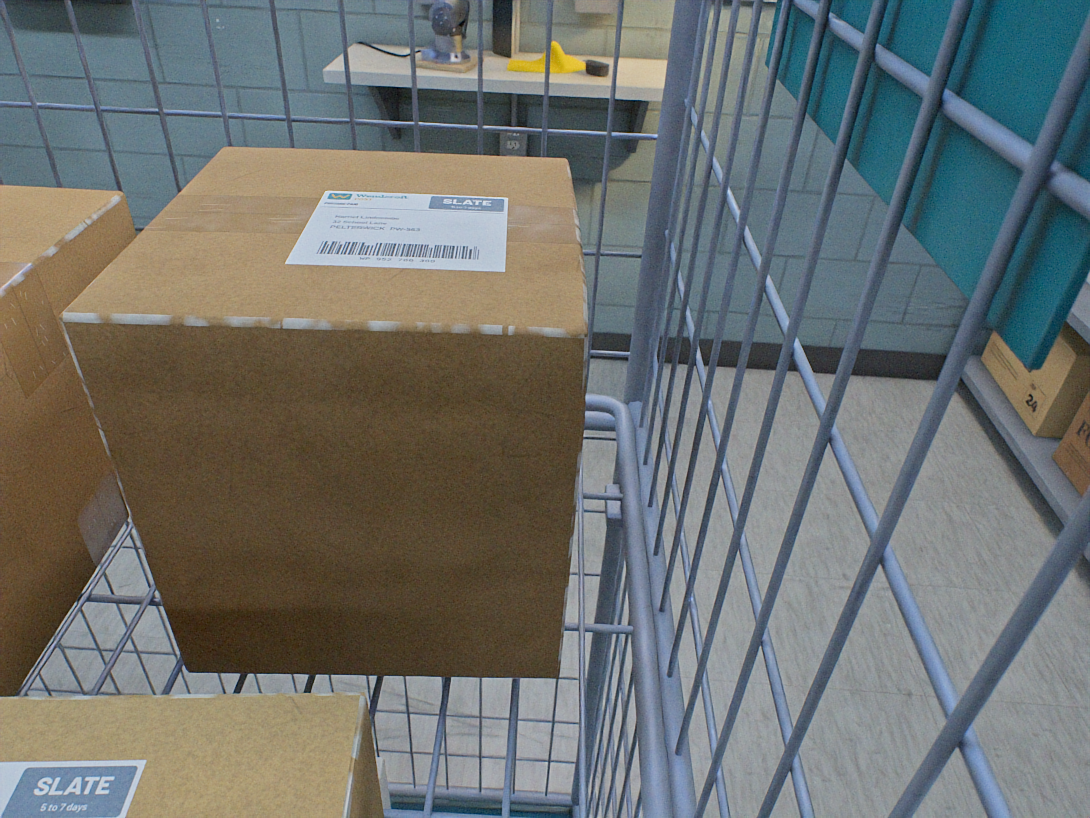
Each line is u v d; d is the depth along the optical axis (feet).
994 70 0.554
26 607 1.456
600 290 8.054
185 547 1.284
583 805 1.321
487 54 6.656
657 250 2.091
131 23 6.846
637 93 5.972
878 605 5.851
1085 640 5.650
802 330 8.171
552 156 7.280
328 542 1.275
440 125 1.972
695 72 1.700
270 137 7.352
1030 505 6.822
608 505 2.011
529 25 6.643
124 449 1.167
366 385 1.099
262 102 7.168
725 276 7.871
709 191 7.375
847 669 5.381
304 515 1.240
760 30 6.547
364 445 1.160
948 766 4.829
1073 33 0.470
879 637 5.611
